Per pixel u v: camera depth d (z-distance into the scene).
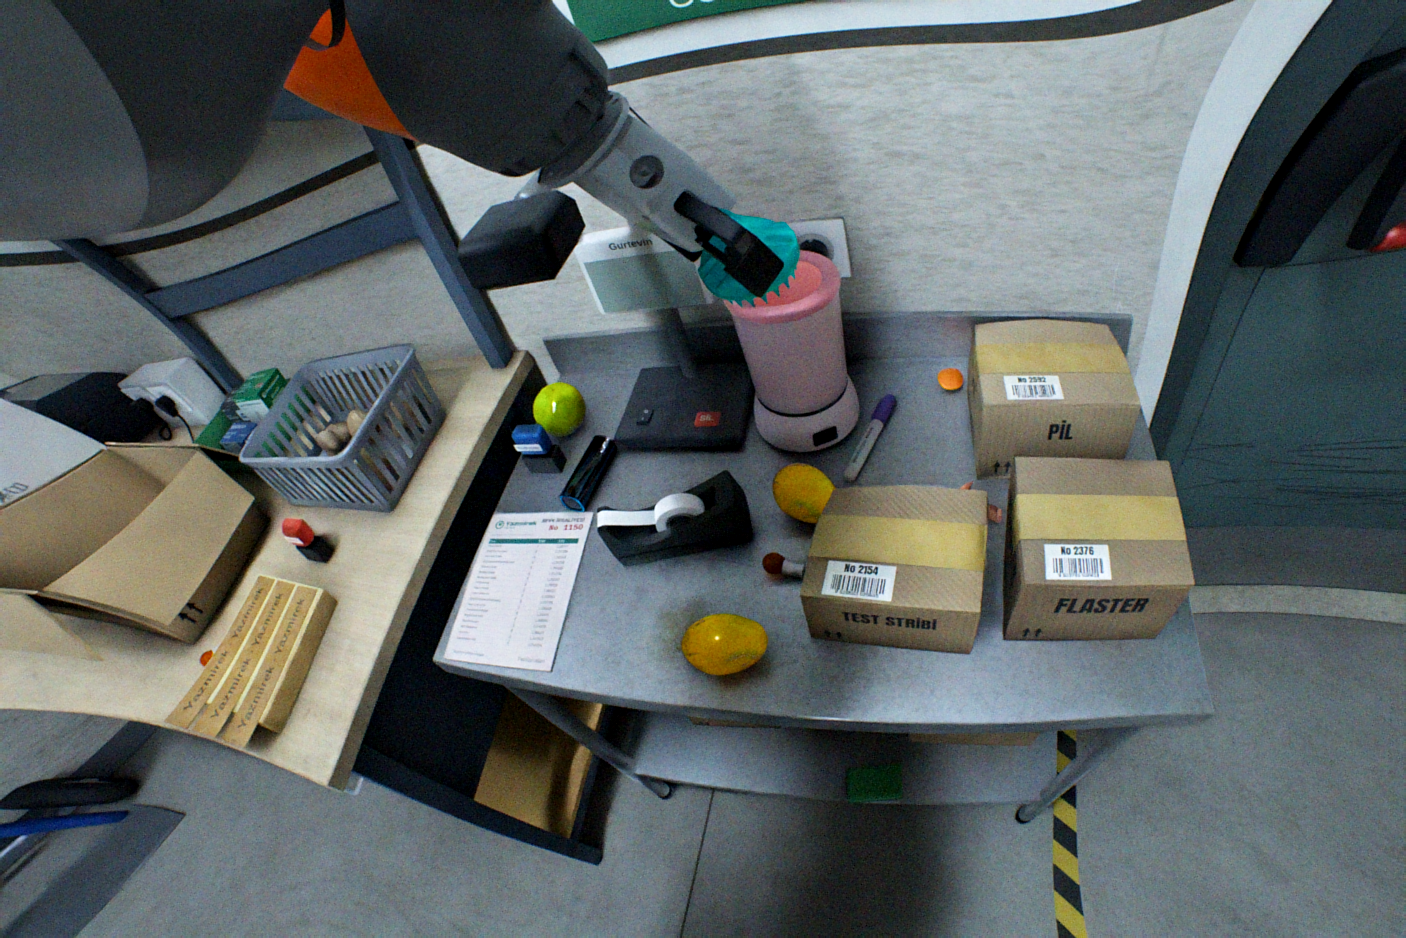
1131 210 0.602
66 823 1.412
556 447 0.836
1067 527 0.502
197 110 0.143
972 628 0.520
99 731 1.578
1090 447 0.613
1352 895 0.882
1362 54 0.463
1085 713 0.488
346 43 0.218
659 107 0.647
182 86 0.138
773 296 0.723
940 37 0.519
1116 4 0.457
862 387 0.824
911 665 0.571
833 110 0.614
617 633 0.669
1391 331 0.696
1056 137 0.567
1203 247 0.600
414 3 0.212
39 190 0.132
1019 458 0.563
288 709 0.615
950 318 0.776
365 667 0.645
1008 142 0.590
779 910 1.060
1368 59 0.516
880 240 0.730
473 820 0.823
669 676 0.623
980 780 0.955
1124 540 0.476
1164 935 0.875
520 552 0.767
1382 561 1.048
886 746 1.047
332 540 0.802
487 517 0.989
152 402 1.148
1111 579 0.459
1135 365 0.768
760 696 0.588
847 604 0.542
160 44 0.132
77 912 1.361
